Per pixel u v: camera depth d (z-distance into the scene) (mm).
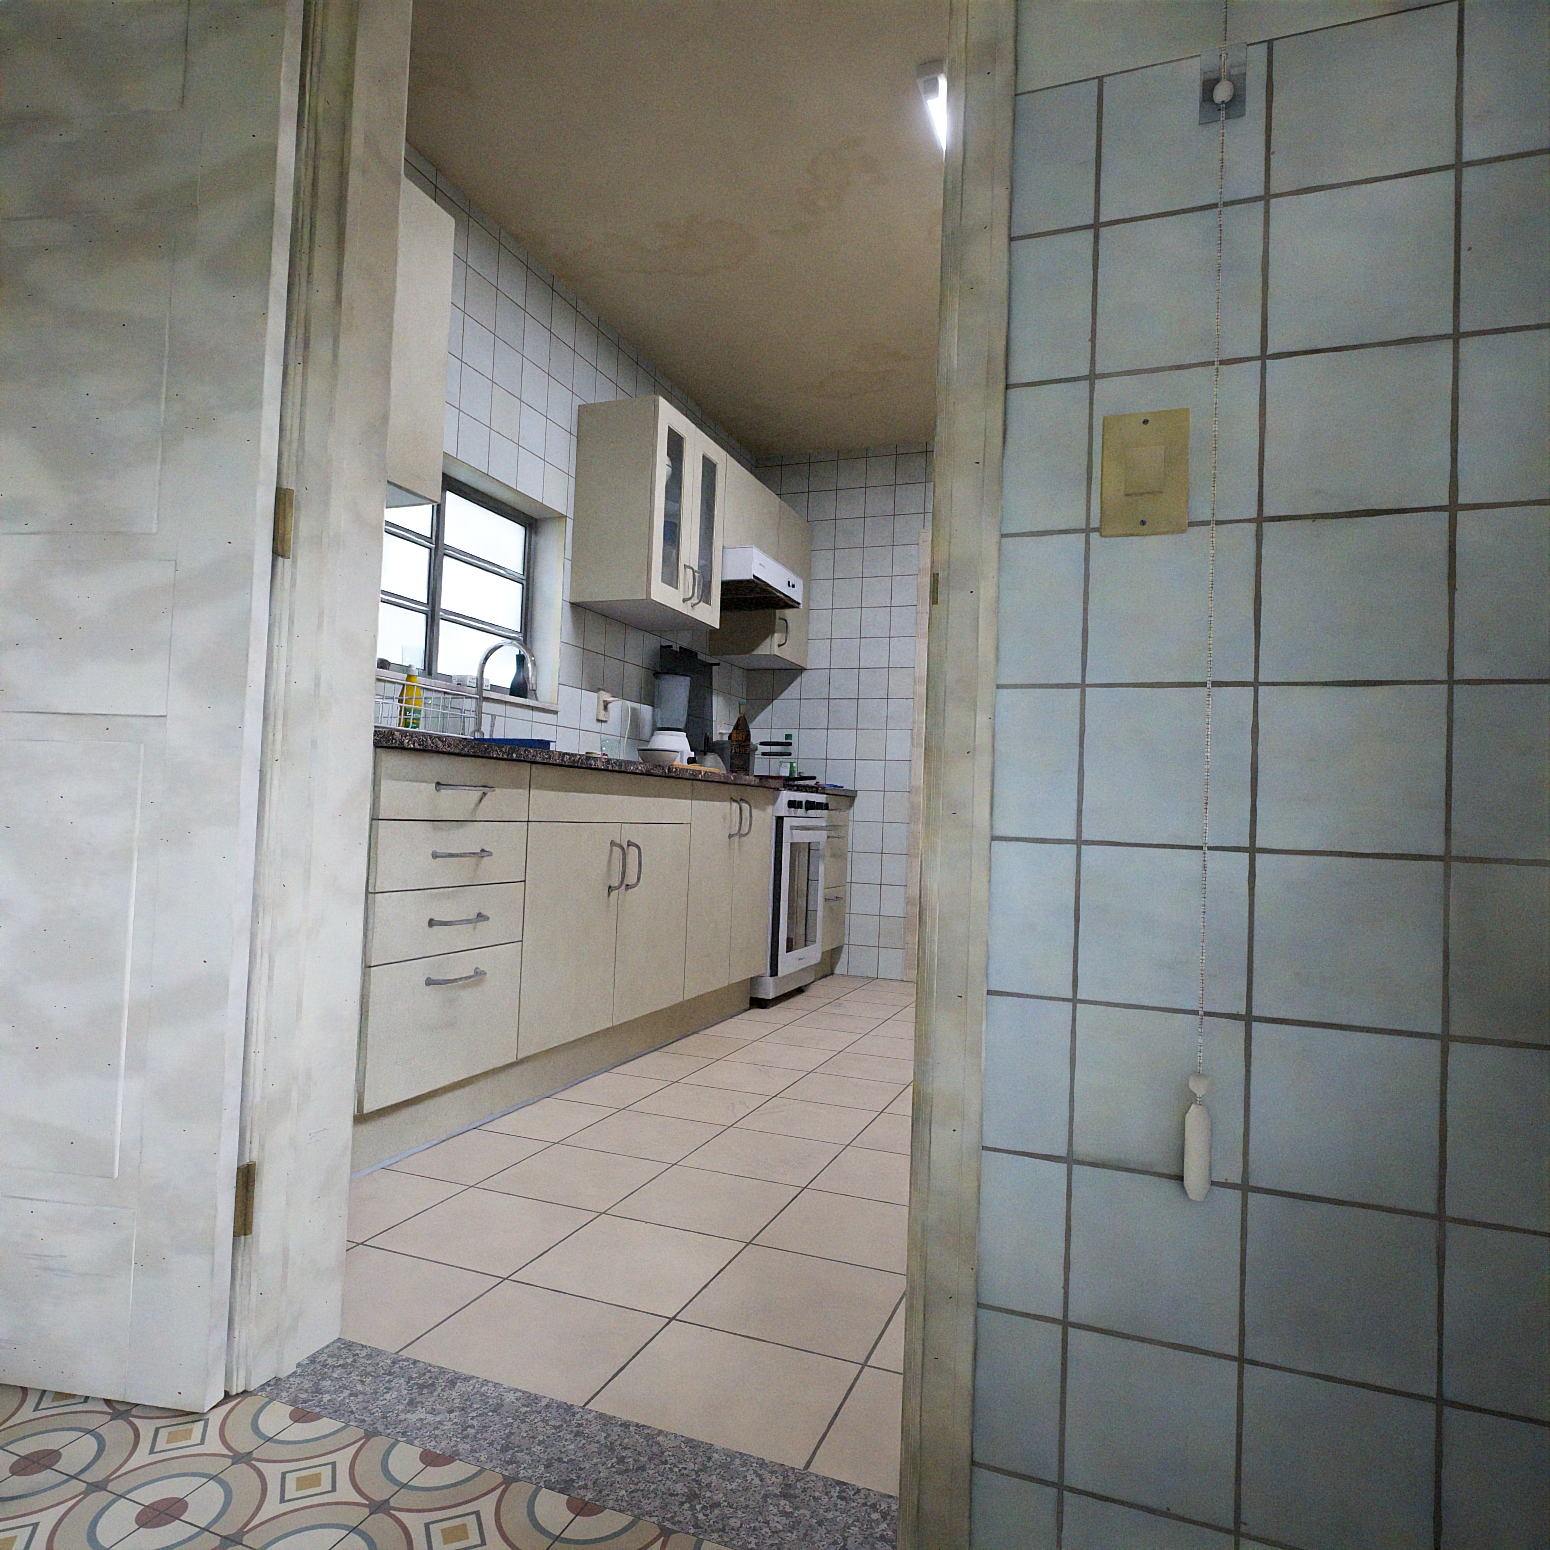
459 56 2493
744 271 3430
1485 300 866
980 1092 970
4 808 1315
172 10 1325
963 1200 970
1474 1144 840
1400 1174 858
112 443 1313
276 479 1339
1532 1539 813
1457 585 863
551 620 3614
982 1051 972
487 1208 1915
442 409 2500
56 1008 1291
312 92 1351
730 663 4979
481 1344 1433
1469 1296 836
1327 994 883
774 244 3261
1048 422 993
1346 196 908
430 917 2133
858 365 4109
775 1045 3362
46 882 1301
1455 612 863
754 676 5171
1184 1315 912
